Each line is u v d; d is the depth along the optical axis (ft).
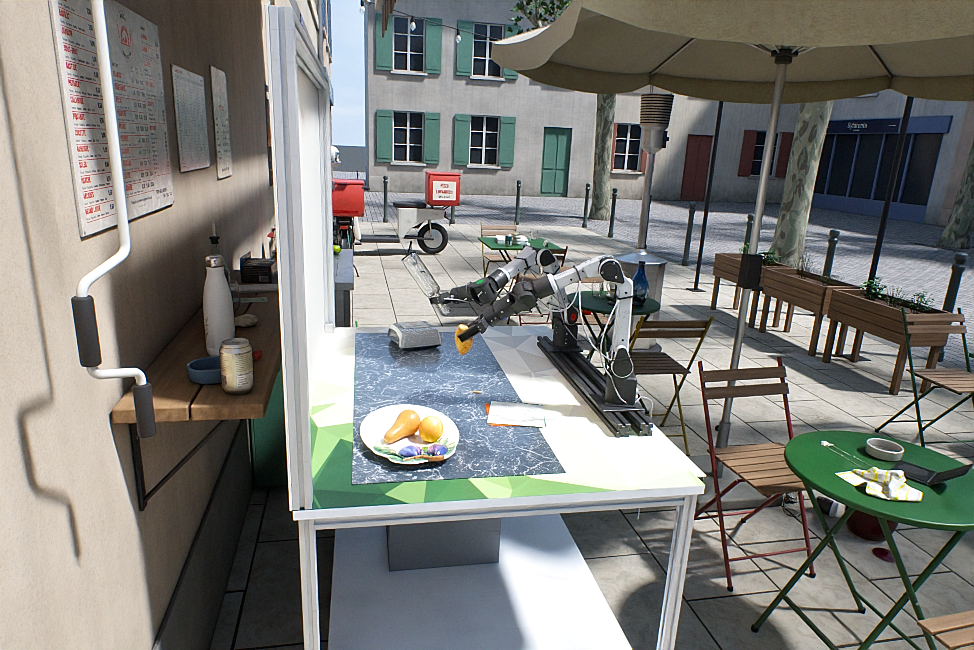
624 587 8.256
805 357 18.207
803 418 13.921
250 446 9.899
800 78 11.968
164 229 5.695
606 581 8.355
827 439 7.282
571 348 7.960
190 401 4.502
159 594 5.375
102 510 4.193
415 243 35.379
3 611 2.999
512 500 4.832
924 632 6.473
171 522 5.760
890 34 5.630
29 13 3.339
